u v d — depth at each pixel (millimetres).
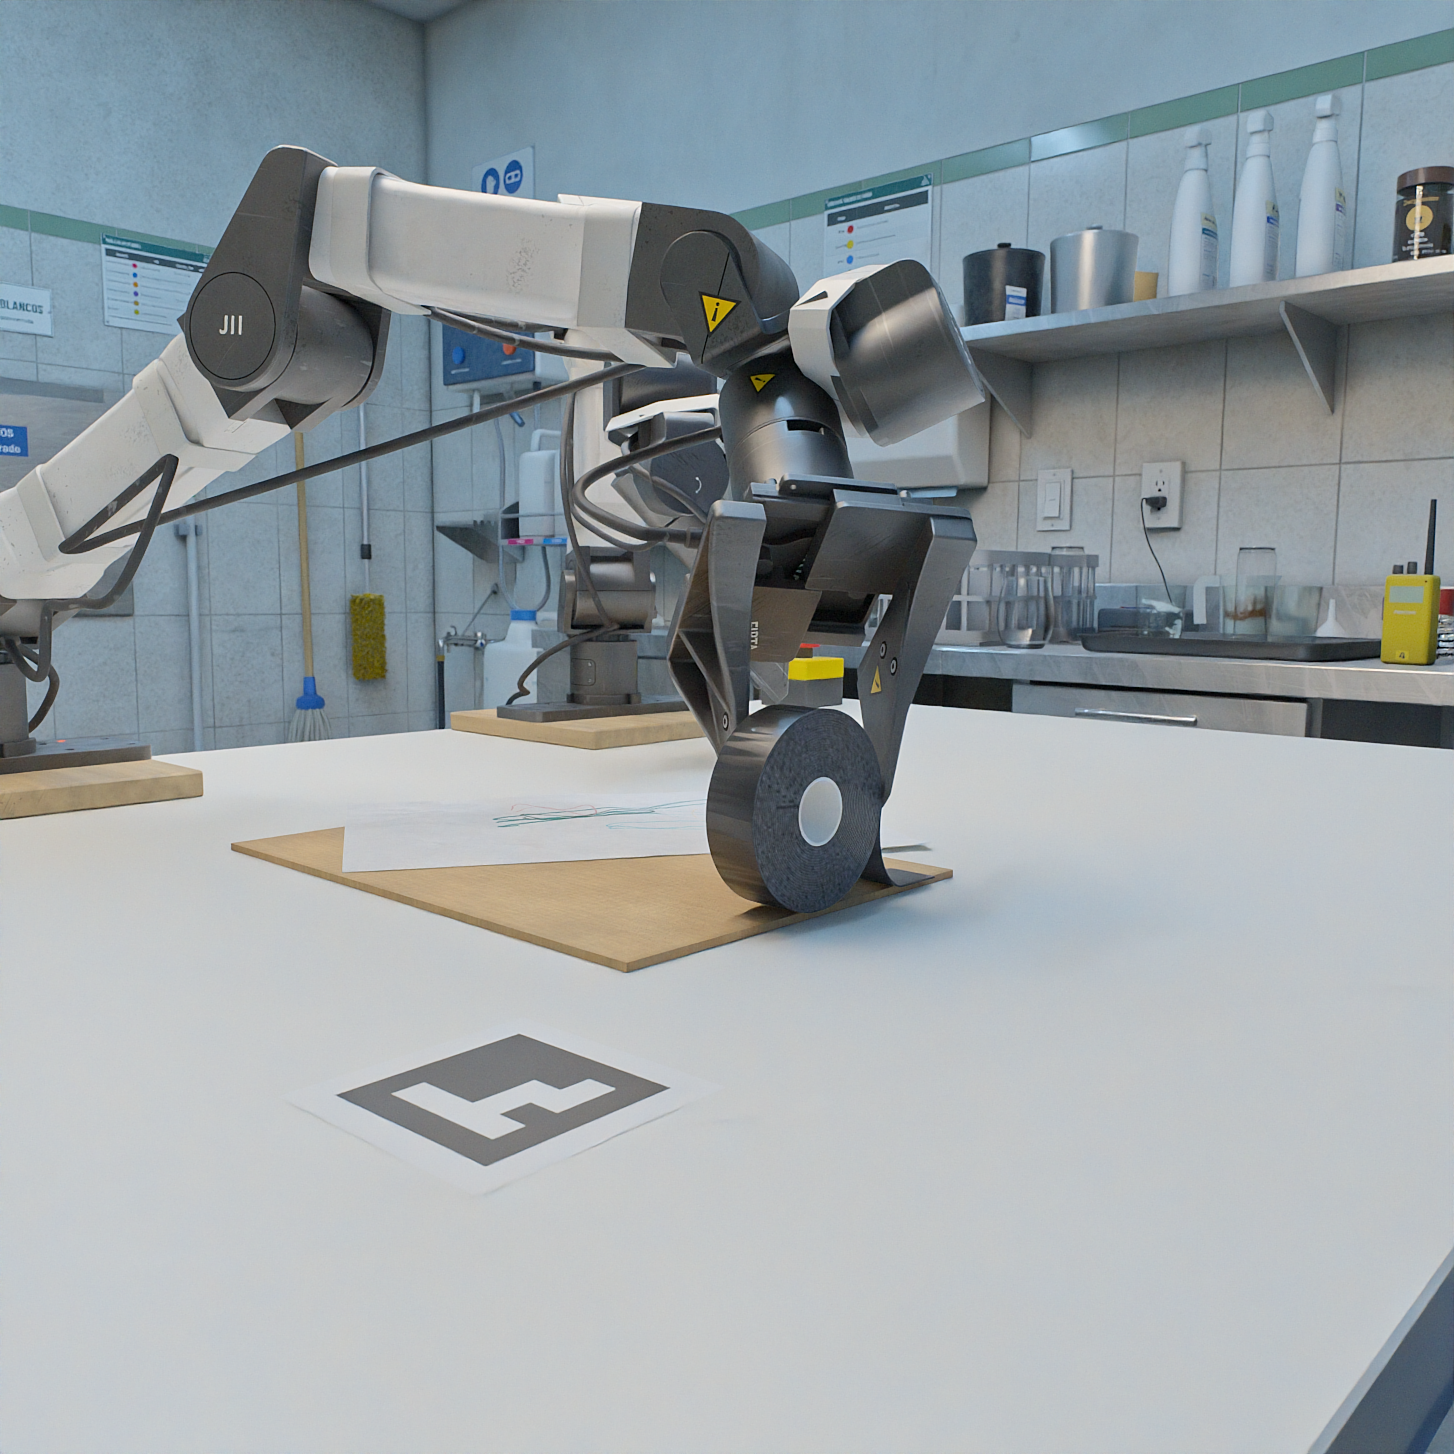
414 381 3787
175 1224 274
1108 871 623
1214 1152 314
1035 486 2498
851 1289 251
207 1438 206
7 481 2977
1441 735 2017
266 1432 208
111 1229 272
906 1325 239
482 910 524
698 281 581
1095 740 1156
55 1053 373
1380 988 444
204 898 555
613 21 3189
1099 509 2412
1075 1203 287
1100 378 2391
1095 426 2405
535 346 691
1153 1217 281
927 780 910
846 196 2746
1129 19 2302
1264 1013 417
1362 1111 339
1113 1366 227
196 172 3271
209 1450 203
